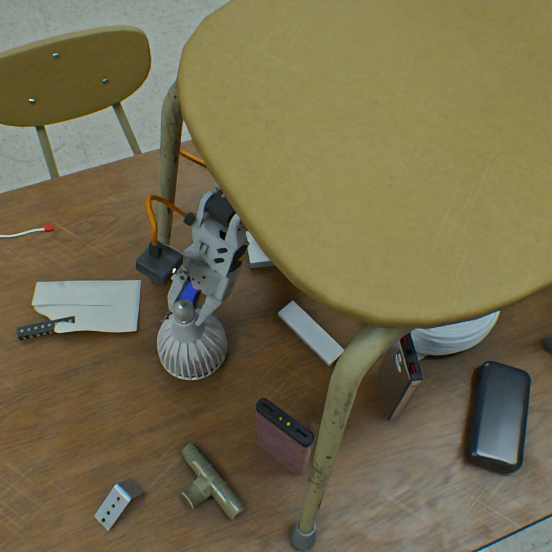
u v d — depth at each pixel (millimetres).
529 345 837
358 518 720
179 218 933
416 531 714
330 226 417
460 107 480
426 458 757
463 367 819
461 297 388
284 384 802
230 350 825
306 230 419
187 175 976
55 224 923
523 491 739
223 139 463
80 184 963
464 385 806
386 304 387
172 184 663
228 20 520
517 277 396
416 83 493
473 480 745
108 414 777
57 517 714
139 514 717
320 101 476
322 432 497
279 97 475
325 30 520
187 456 732
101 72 1133
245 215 436
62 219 928
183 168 983
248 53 500
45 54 1067
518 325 853
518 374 786
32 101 1117
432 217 421
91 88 1151
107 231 919
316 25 523
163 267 608
